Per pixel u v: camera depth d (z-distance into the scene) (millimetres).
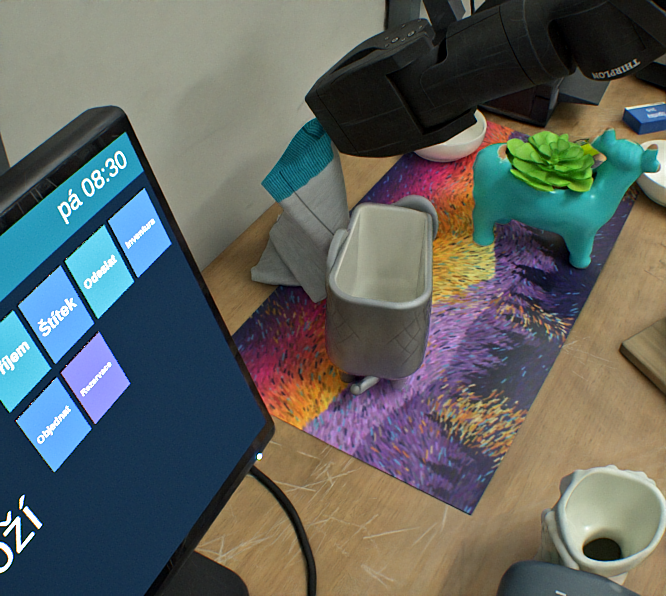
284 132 861
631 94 1089
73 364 376
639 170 744
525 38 521
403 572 586
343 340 645
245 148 805
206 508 471
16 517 353
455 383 714
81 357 380
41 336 359
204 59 684
